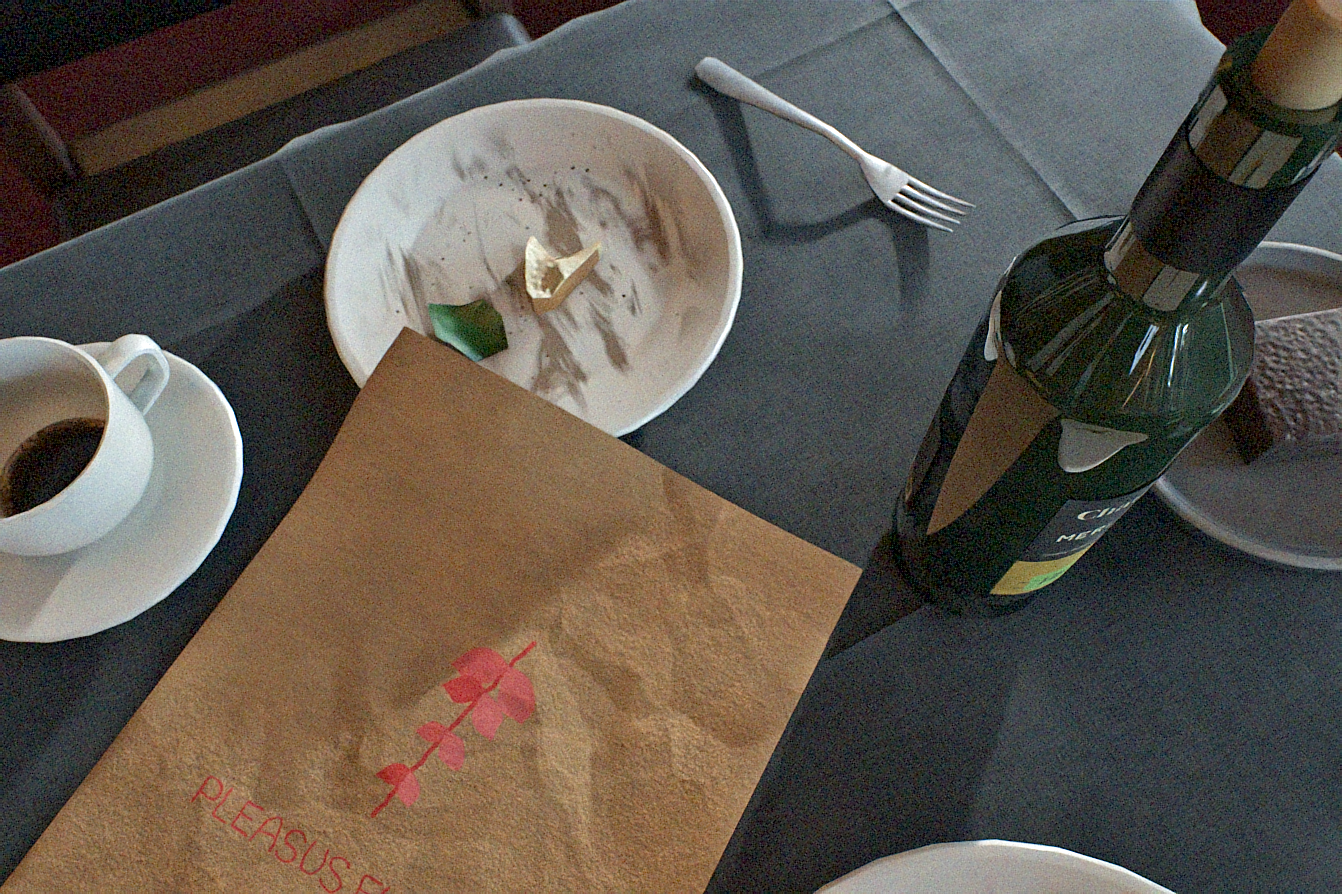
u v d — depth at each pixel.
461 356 0.528
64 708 0.495
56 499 0.455
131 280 0.585
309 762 0.481
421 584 0.512
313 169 0.611
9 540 0.466
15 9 0.831
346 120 0.969
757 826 0.466
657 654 0.495
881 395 0.546
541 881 0.459
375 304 0.559
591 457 0.518
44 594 0.503
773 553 0.513
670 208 0.579
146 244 0.594
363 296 0.559
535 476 0.516
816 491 0.526
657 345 0.546
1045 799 0.468
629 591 0.508
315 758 0.482
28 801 0.480
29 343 0.486
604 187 0.589
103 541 0.517
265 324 0.572
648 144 0.590
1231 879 0.454
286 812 0.473
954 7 0.645
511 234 0.579
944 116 0.614
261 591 0.512
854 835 0.464
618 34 0.645
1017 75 0.623
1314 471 0.511
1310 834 0.461
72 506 0.463
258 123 0.974
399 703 0.490
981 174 0.597
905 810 0.467
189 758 0.484
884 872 0.437
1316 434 0.489
